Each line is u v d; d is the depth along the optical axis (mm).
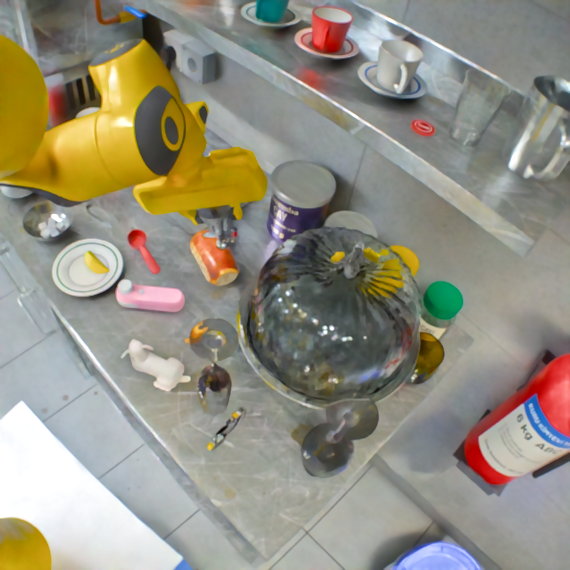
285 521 721
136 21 1116
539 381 752
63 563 630
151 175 508
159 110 487
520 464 829
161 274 974
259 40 685
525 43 590
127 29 1114
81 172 496
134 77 491
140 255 996
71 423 1624
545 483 1037
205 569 1400
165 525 1466
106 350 859
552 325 814
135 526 680
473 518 1364
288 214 984
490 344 958
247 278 993
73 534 658
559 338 815
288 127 1063
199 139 616
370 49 712
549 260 753
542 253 757
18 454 716
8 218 1015
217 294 961
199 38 720
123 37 1123
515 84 637
